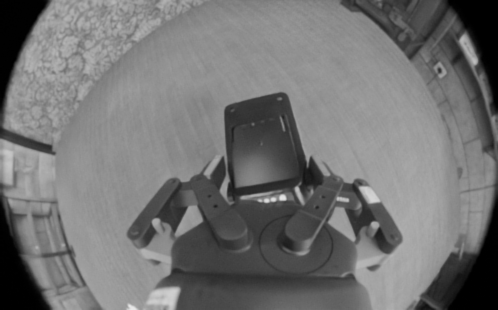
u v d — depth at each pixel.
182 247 0.055
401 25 0.260
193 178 0.106
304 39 0.293
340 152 0.246
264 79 0.284
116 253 0.262
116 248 0.264
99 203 0.290
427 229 0.177
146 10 0.288
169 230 0.071
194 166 0.272
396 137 0.233
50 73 0.157
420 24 0.165
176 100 0.301
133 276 0.246
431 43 0.272
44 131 0.270
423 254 0.162
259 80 0.285
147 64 0.341
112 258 0.260
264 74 0.286
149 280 0.242
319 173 0.109
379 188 0.224
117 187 0.288
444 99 0.385
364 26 0.288
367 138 0.242
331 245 0.052
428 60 0.382
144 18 0.312
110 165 0.301
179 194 0.101
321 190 0.078
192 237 0.061
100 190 0.296
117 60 0.382
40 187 0.441
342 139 0.249
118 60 0.380
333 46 0.283
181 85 0.306
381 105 0.248
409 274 0.160
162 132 0.292
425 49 0.355
